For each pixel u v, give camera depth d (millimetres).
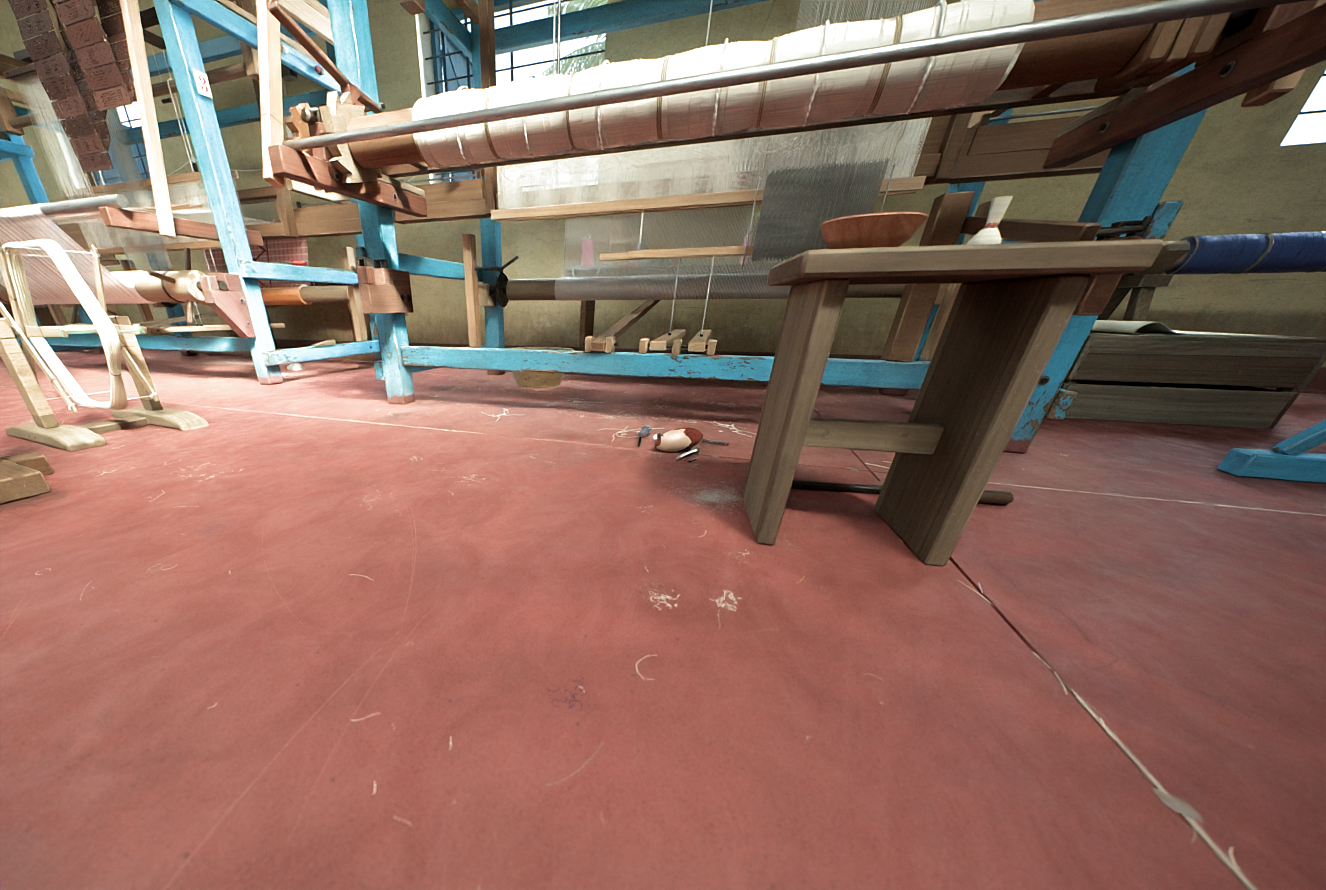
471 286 2246
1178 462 1130
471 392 2086
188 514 857
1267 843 328
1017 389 560
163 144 3666
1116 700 448
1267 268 1766
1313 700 447
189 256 2057
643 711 437
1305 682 469
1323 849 325
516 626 554
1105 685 466
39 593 620
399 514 855
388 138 1178
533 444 1291
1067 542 748
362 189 1309
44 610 585
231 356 3672
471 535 776
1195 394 1454
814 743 404
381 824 342
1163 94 825
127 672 485
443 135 1118
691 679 474
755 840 331
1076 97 939
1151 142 910
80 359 3480
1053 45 754
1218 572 663
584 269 2450
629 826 340
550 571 669
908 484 758
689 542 751
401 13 2720
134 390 2157
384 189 1472
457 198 1982
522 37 1924
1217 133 1899
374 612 580
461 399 1927
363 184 1302
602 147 1050
